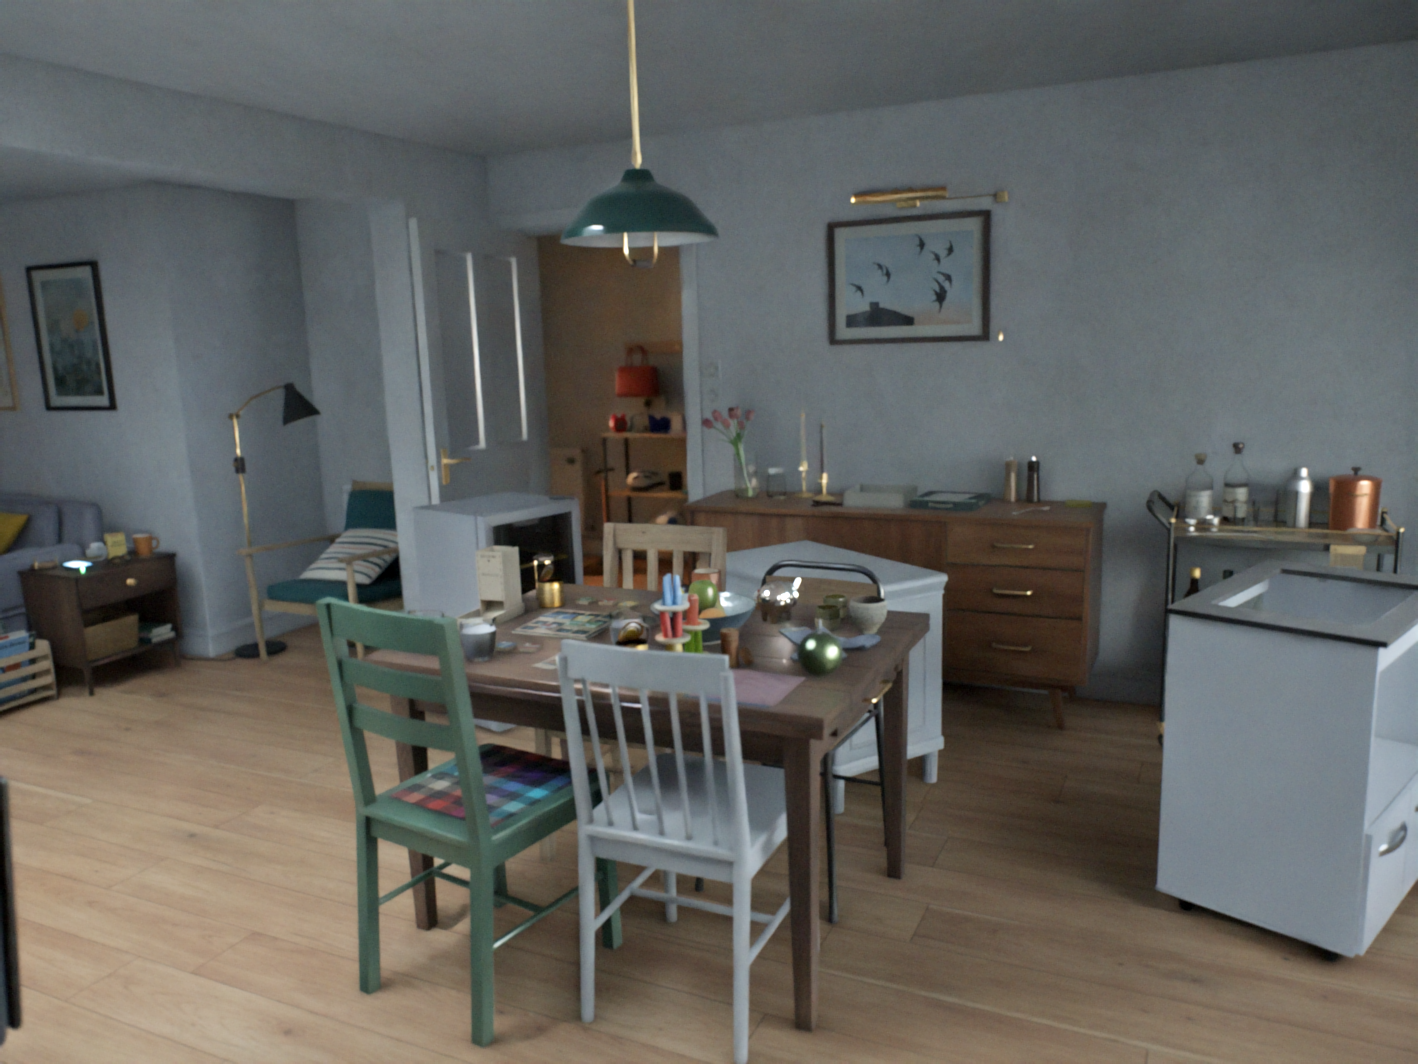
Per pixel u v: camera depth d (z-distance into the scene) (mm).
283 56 3239
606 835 2304
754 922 2762
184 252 5084
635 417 6862
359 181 4381
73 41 3011
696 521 4488
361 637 2273
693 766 2623
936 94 4079
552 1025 2375
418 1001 2478
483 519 3973
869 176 4340
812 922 2273
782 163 4486
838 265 4453
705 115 4324
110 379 5268
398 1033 2365
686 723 2327
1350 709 2369
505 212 5110
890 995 2441
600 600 3129
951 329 4301
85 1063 2301
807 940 2279
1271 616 2501
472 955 2298
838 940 2668
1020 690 4433
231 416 5162
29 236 5362
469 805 2239
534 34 3097
